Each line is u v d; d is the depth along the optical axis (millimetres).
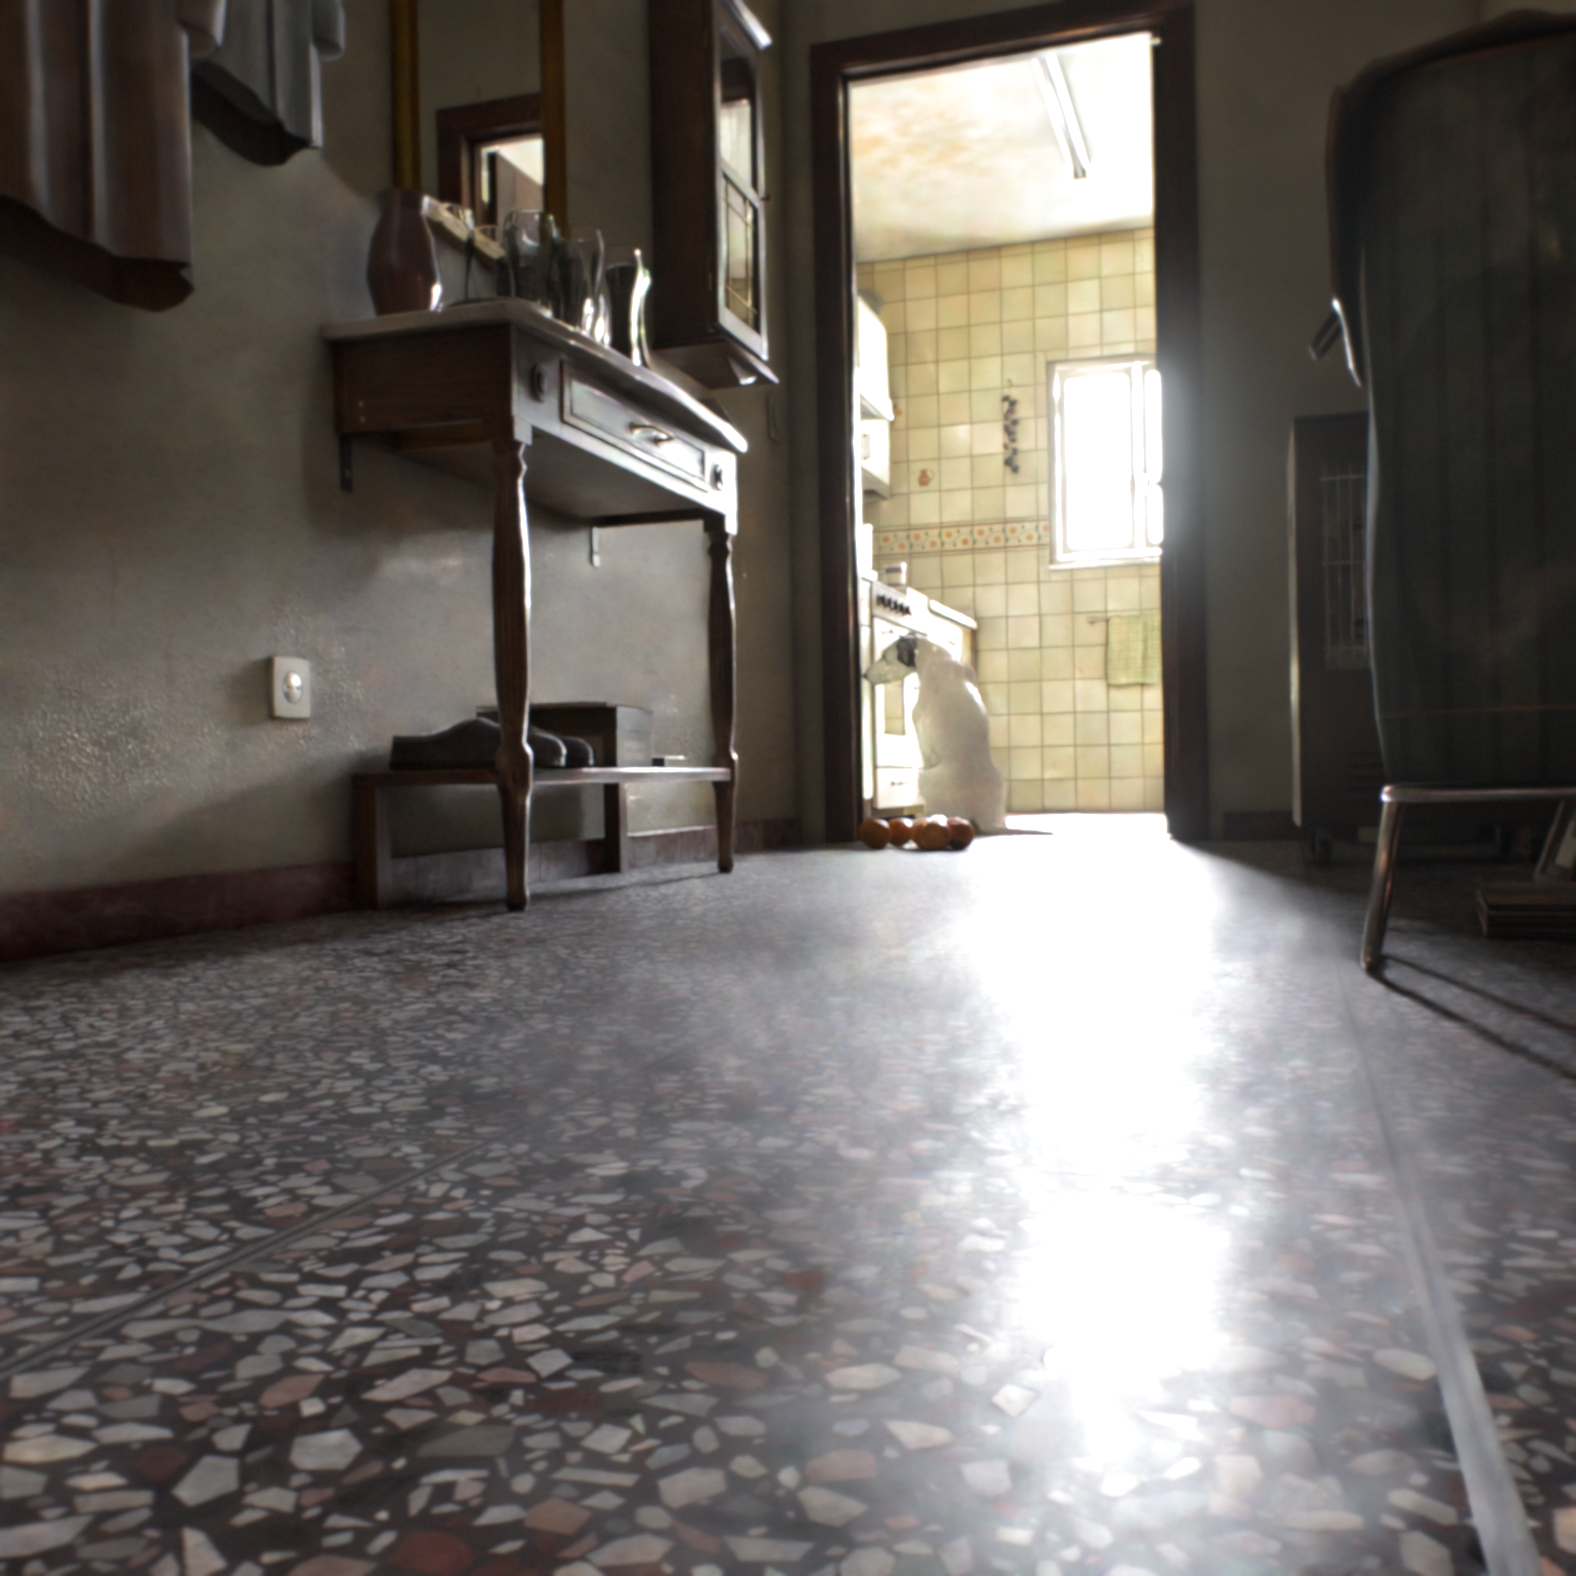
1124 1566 323
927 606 6156
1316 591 2645
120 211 1512
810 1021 1061
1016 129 5771
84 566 1660
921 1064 894
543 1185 640
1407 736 1183
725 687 2807
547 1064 917
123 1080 893
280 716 1969
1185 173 3762
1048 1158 669
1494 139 1143
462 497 2436
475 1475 372
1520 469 1134
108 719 1690
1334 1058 888
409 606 2282
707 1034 1015
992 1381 423
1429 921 1670
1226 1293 491
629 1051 956
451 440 2197
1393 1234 550
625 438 2351
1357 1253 529
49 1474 377
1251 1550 329
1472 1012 1044
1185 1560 325
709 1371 434
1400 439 1169
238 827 1898
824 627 4057
